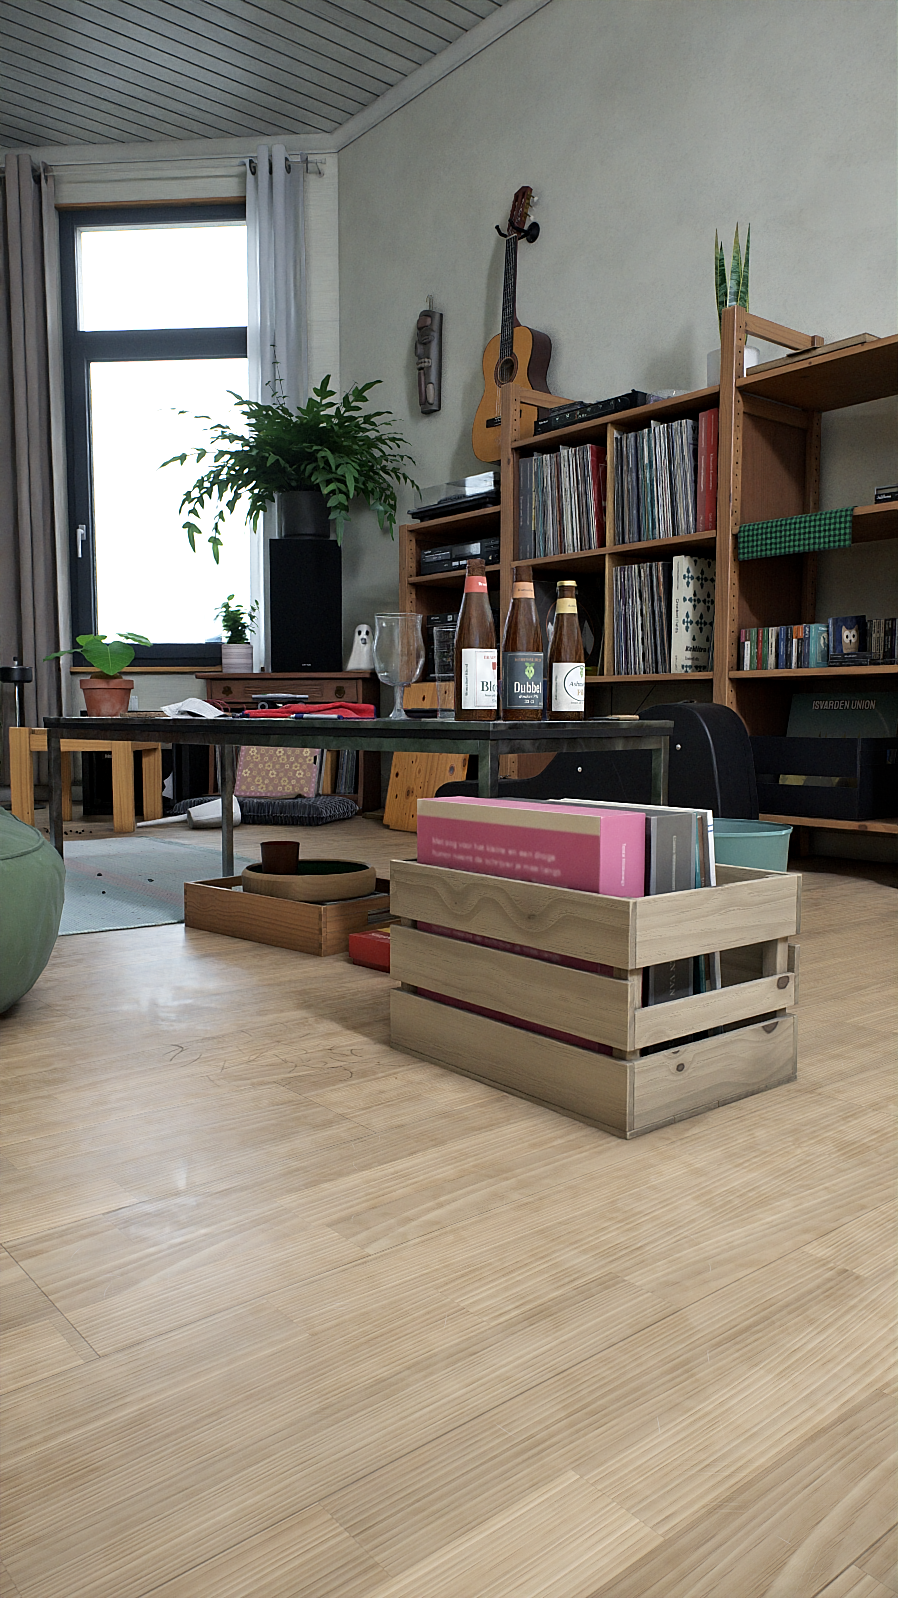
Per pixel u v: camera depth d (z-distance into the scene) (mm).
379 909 2035
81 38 4167
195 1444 620
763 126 3235
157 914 2224
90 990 1632
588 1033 1090
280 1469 599
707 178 3393
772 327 2956
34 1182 964
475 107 4174
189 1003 1558
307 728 1749
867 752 2682
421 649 1683
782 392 2902
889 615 3010
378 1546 544
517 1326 737
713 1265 819
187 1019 1476
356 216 4788
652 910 1060
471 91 4187
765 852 1366
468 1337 724
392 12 4007
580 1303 766
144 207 5011
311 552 4491
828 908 2327
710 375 3031
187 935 2038
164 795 4455
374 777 4677
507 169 4059
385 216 4632
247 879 2026
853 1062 1297
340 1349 711
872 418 3020
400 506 4657
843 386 2852
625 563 3276
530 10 3917
